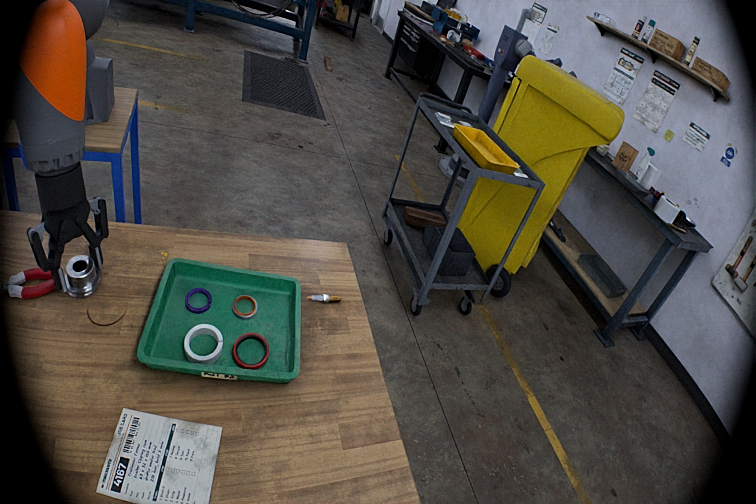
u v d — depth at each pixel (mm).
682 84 2774
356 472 517
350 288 793
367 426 577
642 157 3118
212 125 2846
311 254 826
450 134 1937
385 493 510
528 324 2476
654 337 2905
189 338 550
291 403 558
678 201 2795
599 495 1641
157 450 434
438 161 4093
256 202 2347
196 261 648
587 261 3146
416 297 2040
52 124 421
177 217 1981
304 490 474
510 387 1985
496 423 1772
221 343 566
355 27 7107
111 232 651
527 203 2302
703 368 2487
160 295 568
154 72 3160
